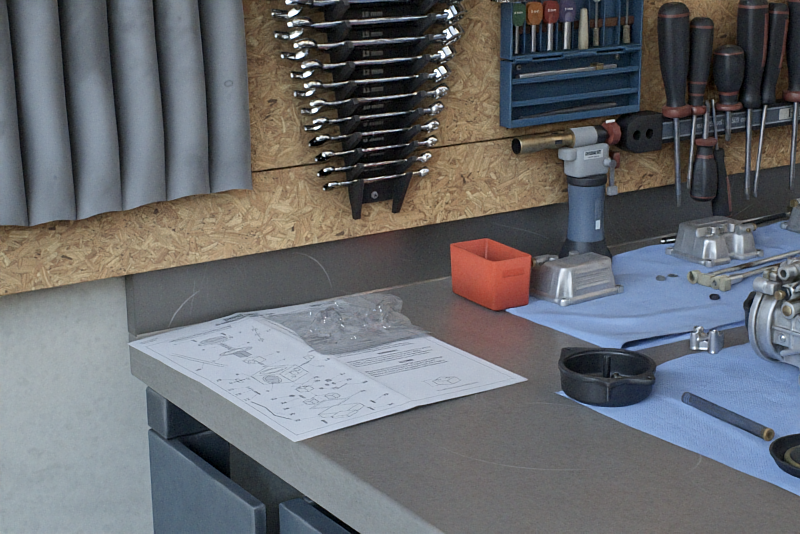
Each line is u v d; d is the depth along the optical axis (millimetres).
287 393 1156
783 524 935
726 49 1544
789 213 1682
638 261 1522
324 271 1394
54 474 1312
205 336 1290
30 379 1280
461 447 1059
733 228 1528
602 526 934
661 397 1149
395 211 1390
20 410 1282
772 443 1030
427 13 1347
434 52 1388
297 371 1198
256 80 1294
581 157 1469
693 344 1253
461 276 1399
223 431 1178
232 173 1268
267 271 1361
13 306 1258
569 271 1379
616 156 1500
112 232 1252
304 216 1350
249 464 1420
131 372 1325
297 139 1329
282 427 1095
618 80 1512
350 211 1376
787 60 1611
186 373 1203
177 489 1279
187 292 1321
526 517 948
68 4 1169
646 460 1034
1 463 1283
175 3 1208
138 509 1365
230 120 1249
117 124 1217
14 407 1278
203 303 1332
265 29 1288
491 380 1187
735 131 1591
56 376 1293
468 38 1405
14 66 1164
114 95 1213
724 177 1583
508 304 1366
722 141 1615
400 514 966
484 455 1044
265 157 1316
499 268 1350
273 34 1278
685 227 1528
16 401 1278
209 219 1299
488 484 997
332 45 1298
